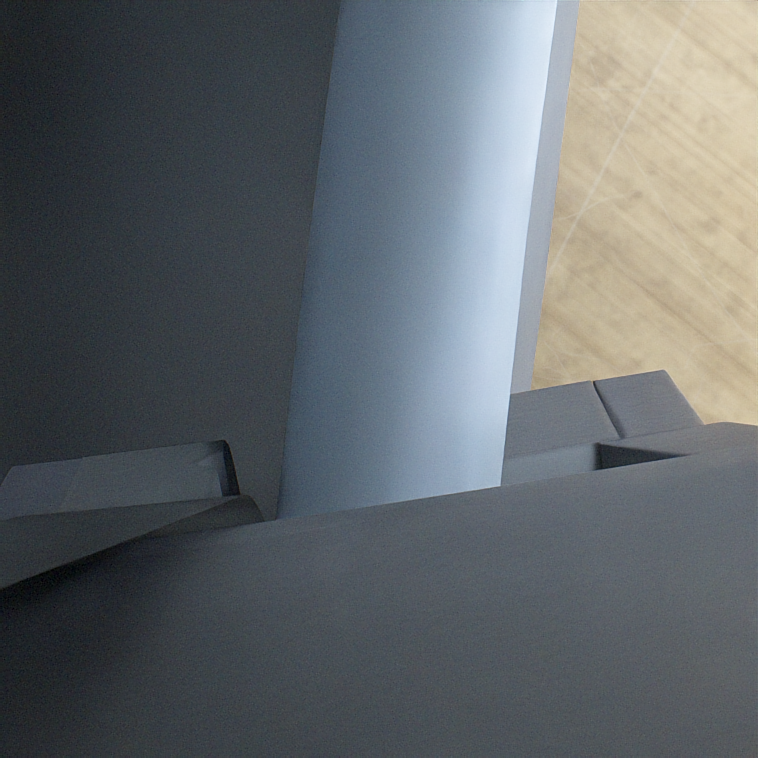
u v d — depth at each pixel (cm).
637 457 10.8
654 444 10.8
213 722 5.5
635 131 23.6
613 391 12.1
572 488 7.3
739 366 23.6
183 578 6.8
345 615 6.3
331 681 5.8
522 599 6.3
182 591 6.6
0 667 6.1
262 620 6.3
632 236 23.7
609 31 23.6
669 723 5.3
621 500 7.1
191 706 5.7
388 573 6.6
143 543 7.4
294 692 5.7
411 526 7.1
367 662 5.9
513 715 5.4
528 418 11.8
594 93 23.7
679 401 11.7
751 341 23.6
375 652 6.0
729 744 5.1
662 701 5.4
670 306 23.7
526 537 6.8
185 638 6.2
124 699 5.8
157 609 6.5
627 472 7.6
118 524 6.8
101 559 7.1
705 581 6.2
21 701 5.8
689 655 5.7
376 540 7.0
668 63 23.5
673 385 12.0
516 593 6.3
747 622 5.9
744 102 23.4
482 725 5.4
